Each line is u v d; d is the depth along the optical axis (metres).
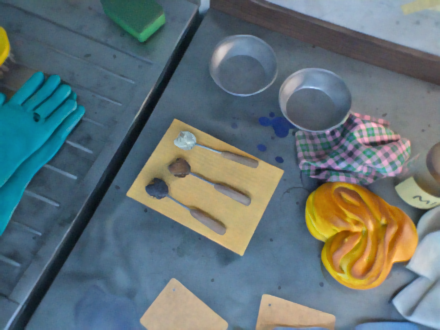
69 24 0.703
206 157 0.617
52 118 0.627
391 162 0.576
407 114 0.652
